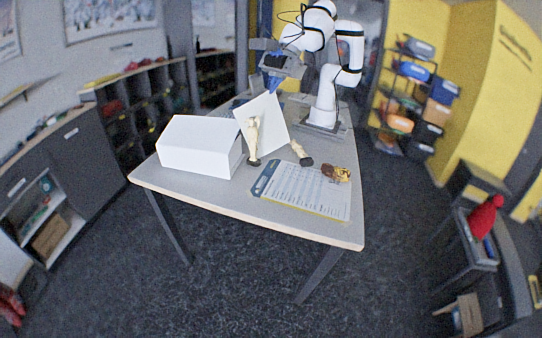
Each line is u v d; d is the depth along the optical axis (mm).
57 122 785
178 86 1916
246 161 676
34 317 559
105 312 801
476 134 1170
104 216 1359
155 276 1042
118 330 741
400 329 763
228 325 867
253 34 2366
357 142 2391
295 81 2700
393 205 1532
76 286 868
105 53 1169
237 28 1520
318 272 633
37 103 742
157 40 1677
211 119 611
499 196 541
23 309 521
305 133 857
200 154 564
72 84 997
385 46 1825
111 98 1379
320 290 1019
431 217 1408
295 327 862
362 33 464
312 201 539
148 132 1704
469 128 1190
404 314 828
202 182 590
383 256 1161
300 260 1173
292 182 597
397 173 1909
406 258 1127
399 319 812
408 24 1444
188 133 593
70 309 734
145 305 894
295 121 859
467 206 1503
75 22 703
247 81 1901
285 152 726
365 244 1245
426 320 757
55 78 814
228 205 522
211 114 1016
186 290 1000
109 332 716
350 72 598
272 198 545
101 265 1032
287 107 1122
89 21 819
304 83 2661
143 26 1388
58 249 932
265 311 933
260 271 1117
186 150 569
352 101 4007
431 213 1446
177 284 1022
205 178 604
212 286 1033
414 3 1176
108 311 811
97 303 828
